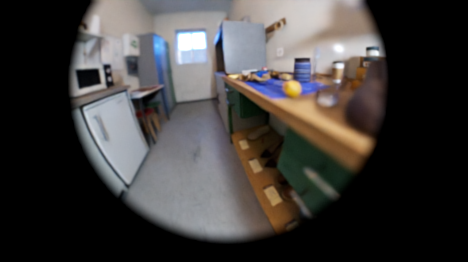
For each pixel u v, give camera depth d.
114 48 0.929
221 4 2.169
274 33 0.932
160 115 1.601
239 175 0.698
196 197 0.497
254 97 0.343
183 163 0.825
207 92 2.803
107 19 0.711
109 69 0.627
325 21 0.423
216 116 1.852
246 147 0.866
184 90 2.631
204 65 2.658
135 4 1.242
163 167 0.739
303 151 0.170
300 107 0.187
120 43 1.043
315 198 0.105
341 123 0.104
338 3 0.304
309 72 0.387
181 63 2.647
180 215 0.340
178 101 2.634
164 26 2.203
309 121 0.137
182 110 2.188
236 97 0.672
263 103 0.287
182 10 2.189
